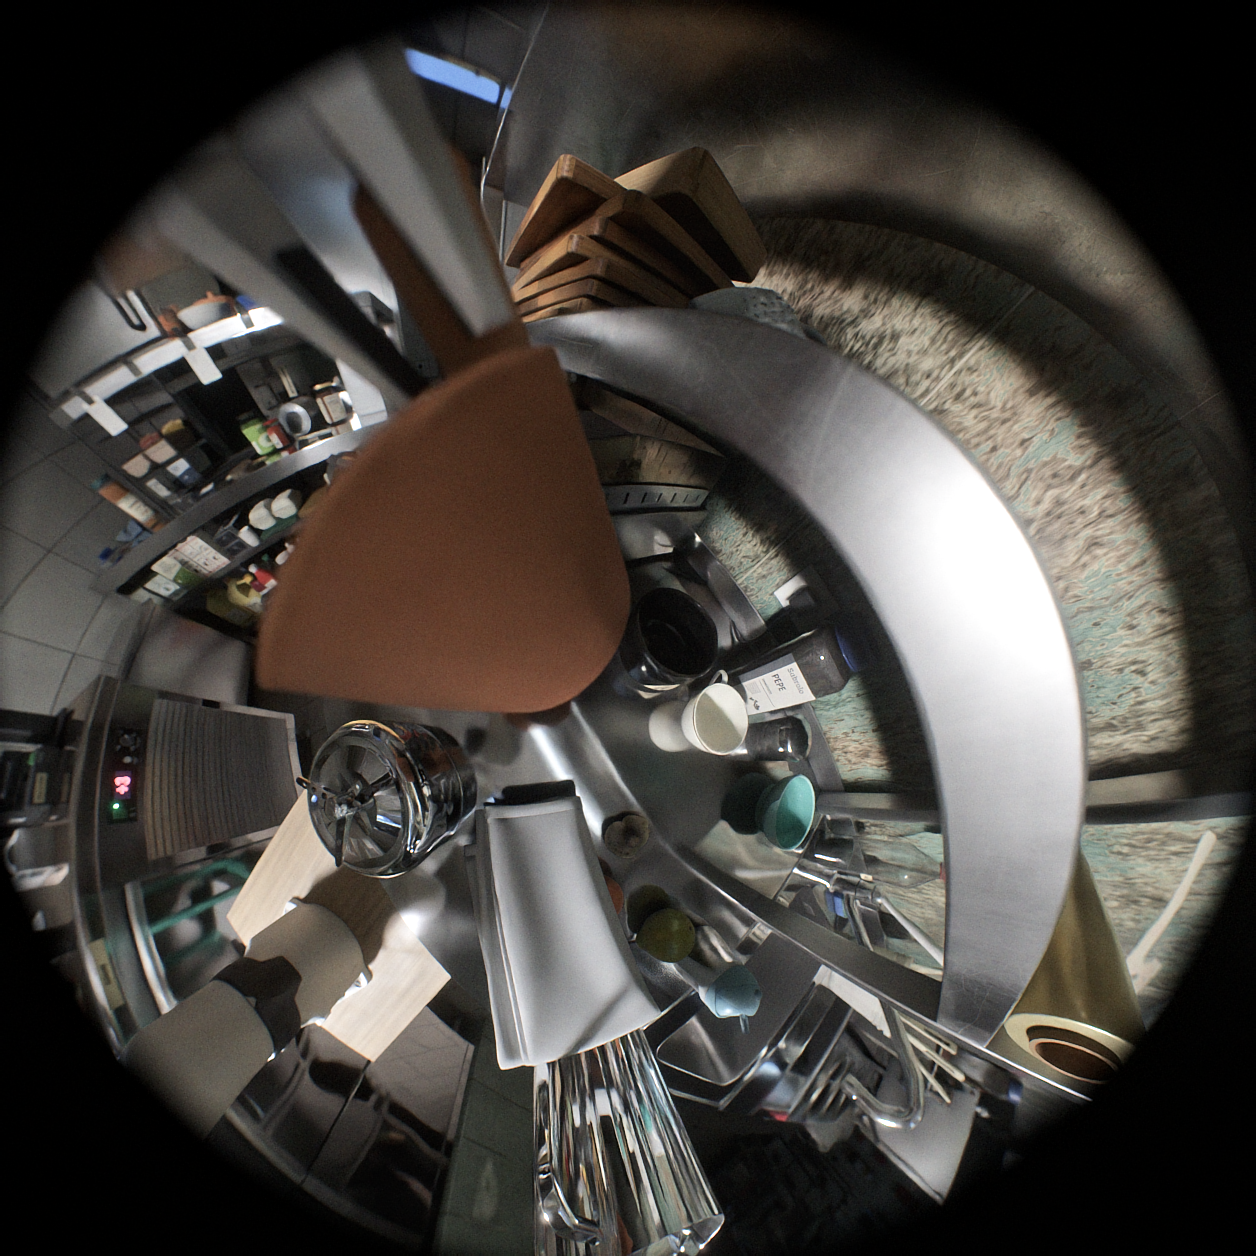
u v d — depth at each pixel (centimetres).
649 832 21.6
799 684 21.1
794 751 22.4
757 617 35.8
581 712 26.1
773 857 22.7
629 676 29.9
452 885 11.7
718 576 39.7
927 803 10.4
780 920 12.7
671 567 41.9
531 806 16.0
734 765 28.7
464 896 11.5
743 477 27.7
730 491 30.9
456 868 13.0
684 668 31.0
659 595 28.0
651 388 5.4
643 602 25.7
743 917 16.7
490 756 20.5
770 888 19.7
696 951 11.3
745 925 15.9
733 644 38.6
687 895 18.0
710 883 19.3
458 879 12.4
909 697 16.0
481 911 8.3
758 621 36.0
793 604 27.6
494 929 7.4
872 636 15.2
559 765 22.6
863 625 14.8
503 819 14.4
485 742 21.0
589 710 26.5
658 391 5.3
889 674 18.6
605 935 8.3
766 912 15.2
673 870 19.6
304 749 40.5
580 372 7.2
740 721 26.0
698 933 13.9
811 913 19.8
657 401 5.6
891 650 17.8
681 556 44.5
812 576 25.0
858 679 23.3
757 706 27.9
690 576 42.0
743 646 39.3
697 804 24.7
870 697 21.8
